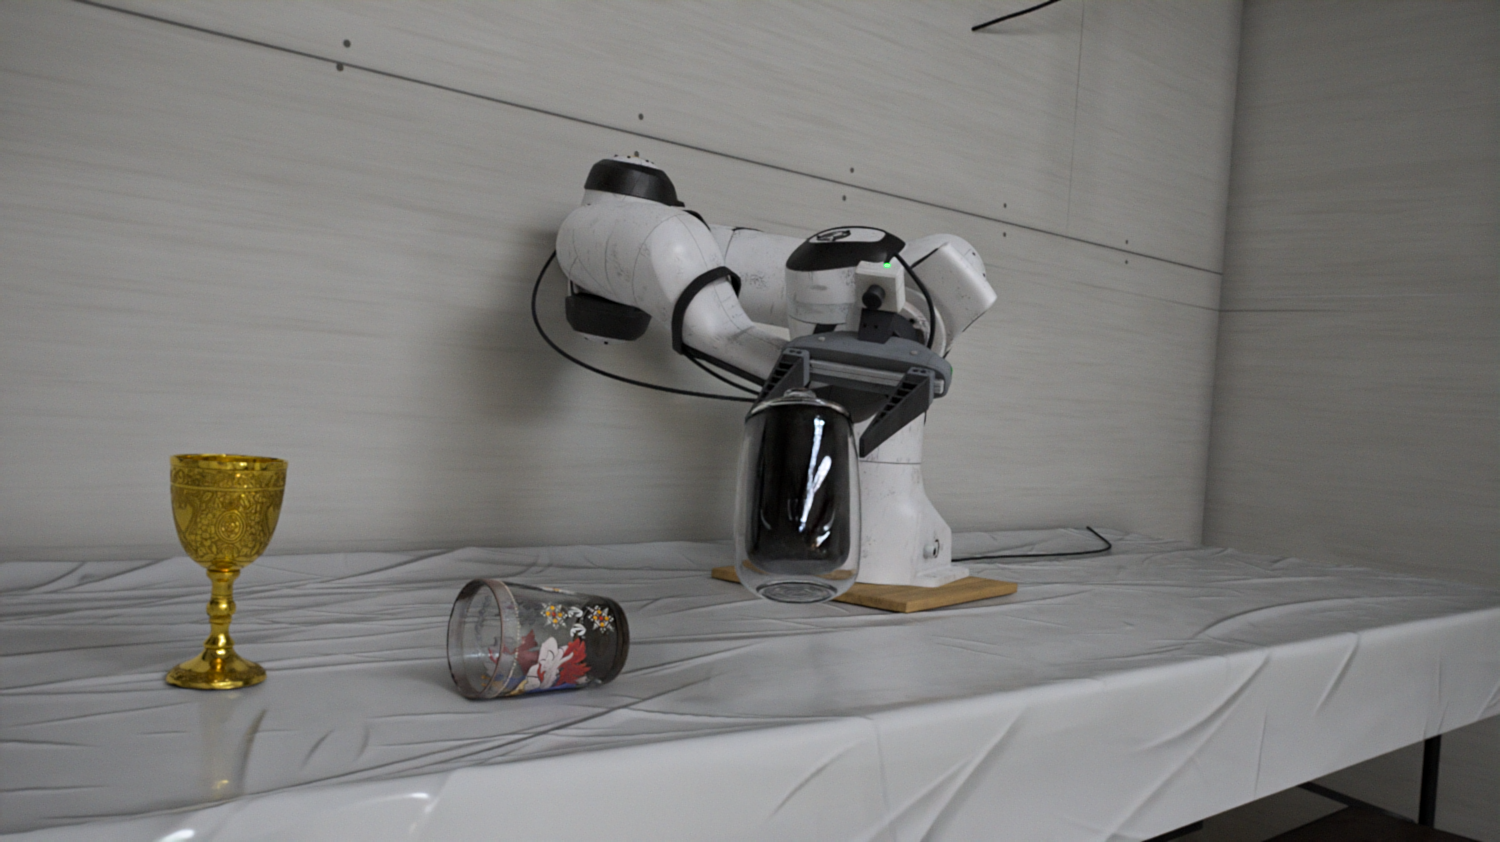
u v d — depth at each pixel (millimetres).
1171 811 1091
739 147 1789
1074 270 2367
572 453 1629
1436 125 2433
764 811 759
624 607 1263
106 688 825
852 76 1934
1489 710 1638
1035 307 2291
